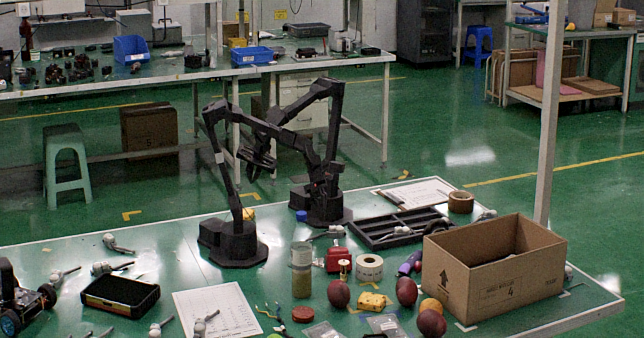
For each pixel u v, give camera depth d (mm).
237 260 2334
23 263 2295
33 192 5266
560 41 2221
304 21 9108
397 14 9650
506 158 6116
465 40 9711
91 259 2338
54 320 1979
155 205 5080
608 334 3545
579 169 5873
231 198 2316
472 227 2228
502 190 5419
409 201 2833
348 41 5710
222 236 2344
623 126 7093
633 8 11127
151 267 2298
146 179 5559
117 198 5188
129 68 5115
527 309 2074
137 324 1979
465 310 1983
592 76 8029
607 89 7432
